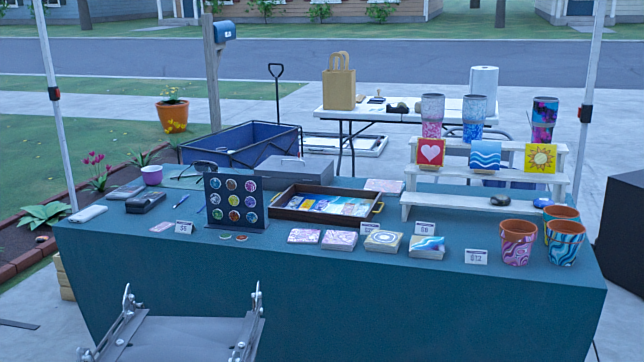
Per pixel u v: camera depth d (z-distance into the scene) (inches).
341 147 155.21
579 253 67.24
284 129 172.74
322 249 69.65
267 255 70.00
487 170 75.65
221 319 54.74
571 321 61.78
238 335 52.16
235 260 71.67
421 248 66.58
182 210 82.90
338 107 147.84
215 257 72.40
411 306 66.85
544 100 74.53
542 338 63.54
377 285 67.10
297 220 78.00
